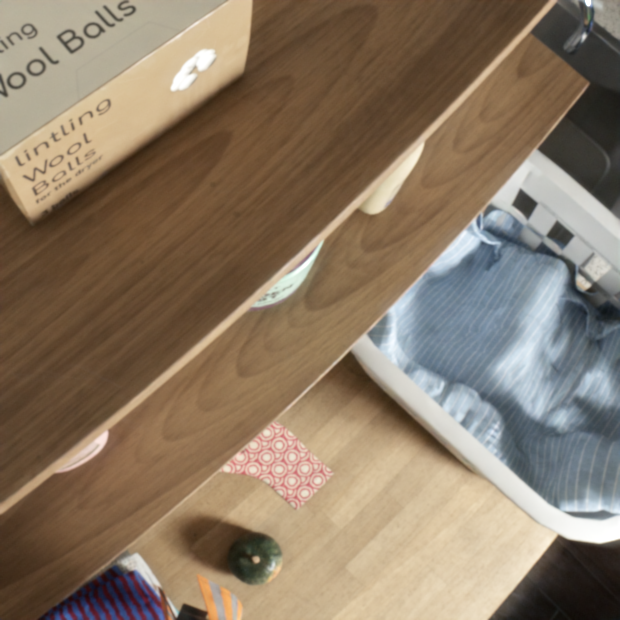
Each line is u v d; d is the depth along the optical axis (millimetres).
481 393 892
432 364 951
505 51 479
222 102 462
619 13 1494
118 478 659
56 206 423
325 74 470
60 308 399
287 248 414
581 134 1642
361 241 776
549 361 950
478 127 839
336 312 738
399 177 713
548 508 734
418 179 809
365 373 1070
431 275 1054
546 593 1632
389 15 491
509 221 1057
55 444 362
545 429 878
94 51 371
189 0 385
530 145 825
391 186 723
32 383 378
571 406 903
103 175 435
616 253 913
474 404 836
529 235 1031
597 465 740
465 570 907
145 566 923
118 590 887
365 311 738
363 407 1043
